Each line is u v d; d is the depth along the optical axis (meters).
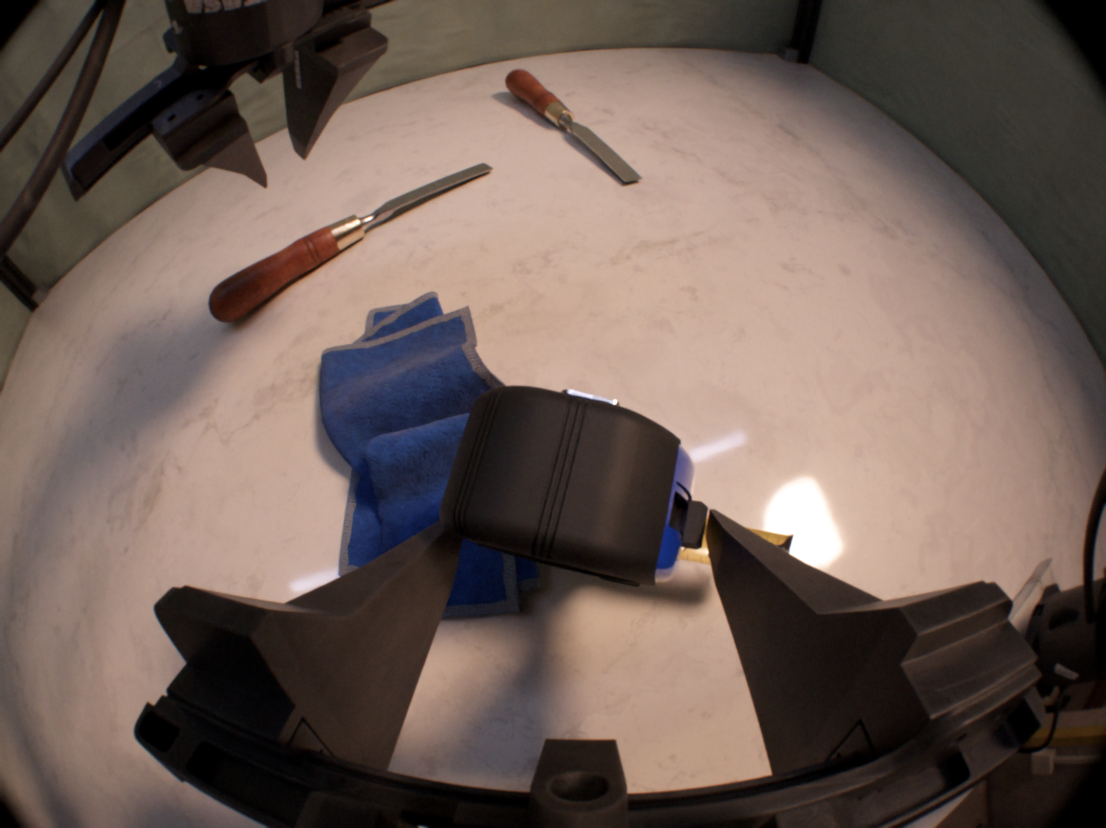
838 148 0.340
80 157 0.063
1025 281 0.249
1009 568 0.143
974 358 0.210
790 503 0.183
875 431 0.194
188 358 0.257
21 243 0.301
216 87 0.087
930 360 0.212
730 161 0.315
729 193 0.291
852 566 0.165
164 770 0.125
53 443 0.238
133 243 0.377
